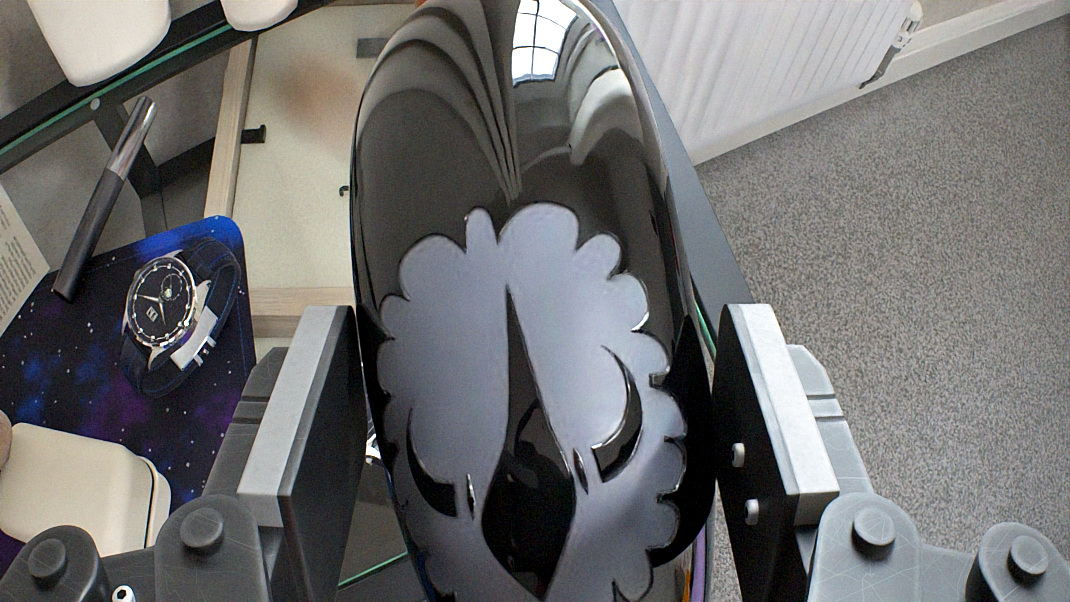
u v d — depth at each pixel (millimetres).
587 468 95
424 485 101
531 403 94
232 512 79
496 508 96
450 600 104
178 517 78
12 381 404
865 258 1317
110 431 401
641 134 108
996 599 67
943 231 1350
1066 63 1536
